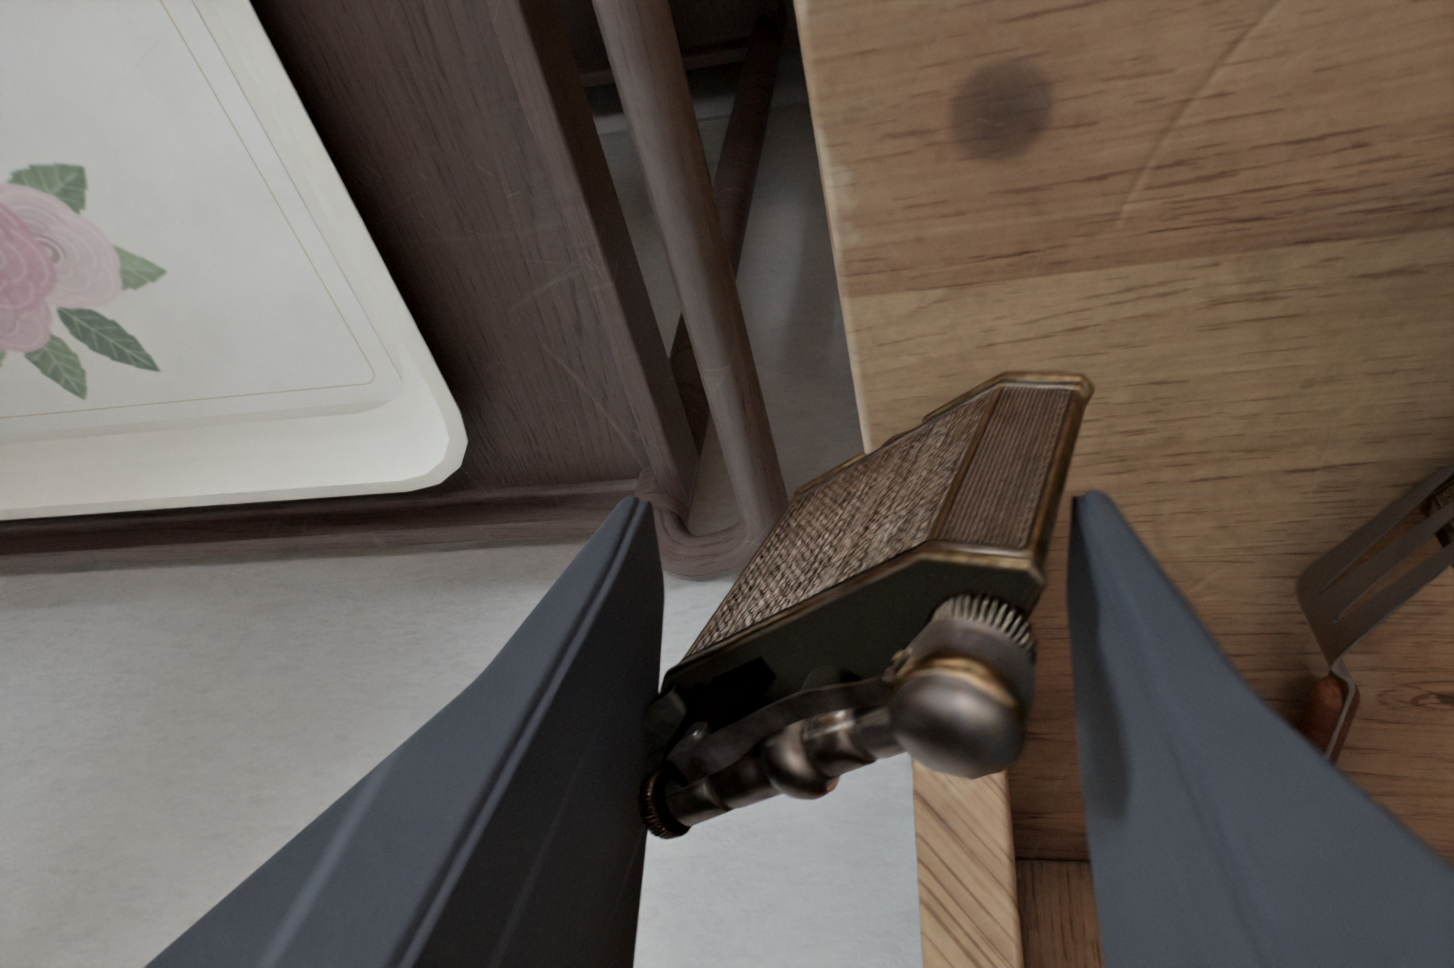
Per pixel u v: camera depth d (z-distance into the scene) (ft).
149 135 1.398
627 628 0.302
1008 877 0.629
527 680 0.252
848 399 2.236
